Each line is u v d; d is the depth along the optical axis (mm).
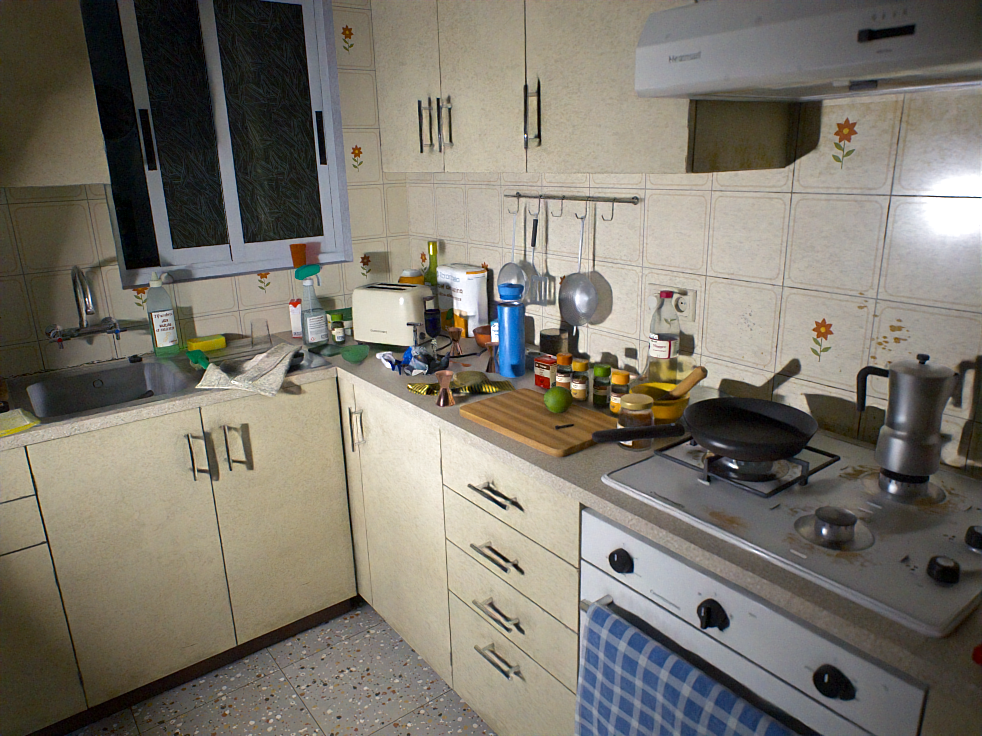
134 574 1861
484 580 1644
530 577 1486
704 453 1392
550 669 1494
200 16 2225
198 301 2332
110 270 2154
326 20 2438
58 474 1698
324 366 2088
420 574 1916
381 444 1953
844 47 883
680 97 1196
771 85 1027
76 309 2121
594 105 1431
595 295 1958
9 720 1752
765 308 1574
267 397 1979
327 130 2547
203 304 2343
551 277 2133
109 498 1781
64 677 1810
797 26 925
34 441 1647
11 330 2033
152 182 2270
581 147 1482
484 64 1683
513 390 1814
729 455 1249
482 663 1732
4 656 1713
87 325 2088
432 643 1942
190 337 2341
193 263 2401
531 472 1398
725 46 1012
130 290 2200
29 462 1672
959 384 1287
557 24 1468
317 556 2193
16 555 1681
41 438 1654
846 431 1478
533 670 1549
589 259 1988
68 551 1750
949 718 830
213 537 1972
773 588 987
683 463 1305
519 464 1426
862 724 926
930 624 880
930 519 1124
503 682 1667
